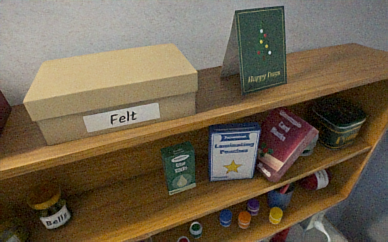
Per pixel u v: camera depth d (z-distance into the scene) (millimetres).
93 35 455
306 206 831
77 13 425
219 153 569
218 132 533
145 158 626
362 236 1481
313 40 667
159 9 475
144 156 621
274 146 606
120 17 456
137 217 544
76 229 519
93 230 518
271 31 451
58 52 446
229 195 587
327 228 1190
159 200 580
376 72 535
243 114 428
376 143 708
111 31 463
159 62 397
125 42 484
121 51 445
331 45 703
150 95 359
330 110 699
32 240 503
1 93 417
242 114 427
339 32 688
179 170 556
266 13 437
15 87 449
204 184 616
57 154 337
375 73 531
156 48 454
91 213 553
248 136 545
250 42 439
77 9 421
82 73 369
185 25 511
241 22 422
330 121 673
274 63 472
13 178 515
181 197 586
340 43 713
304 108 764
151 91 356
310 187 849
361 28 713
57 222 502
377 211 1347
